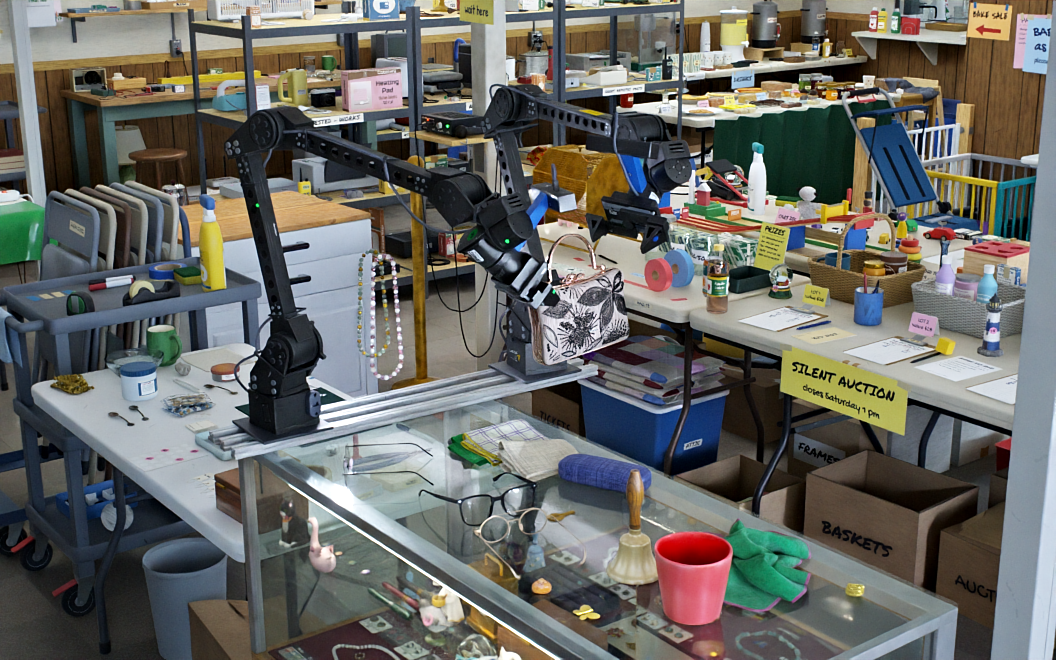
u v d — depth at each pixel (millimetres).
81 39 8321
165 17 8604
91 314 3743
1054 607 1926
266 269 2497
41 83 8233
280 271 2483
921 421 4771
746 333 4007
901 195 6853
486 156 5434
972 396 3458
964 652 3726
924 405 3604
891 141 6978
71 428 3375
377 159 2275
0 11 8007
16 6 5786
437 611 2272
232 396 3497
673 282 4483
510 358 2881
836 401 3776
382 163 2271
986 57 7599
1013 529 1898
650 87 7781
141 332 4414
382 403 2693
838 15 11680
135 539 3968
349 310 5434
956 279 4104
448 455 2880
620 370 4745
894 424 3630
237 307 5124
